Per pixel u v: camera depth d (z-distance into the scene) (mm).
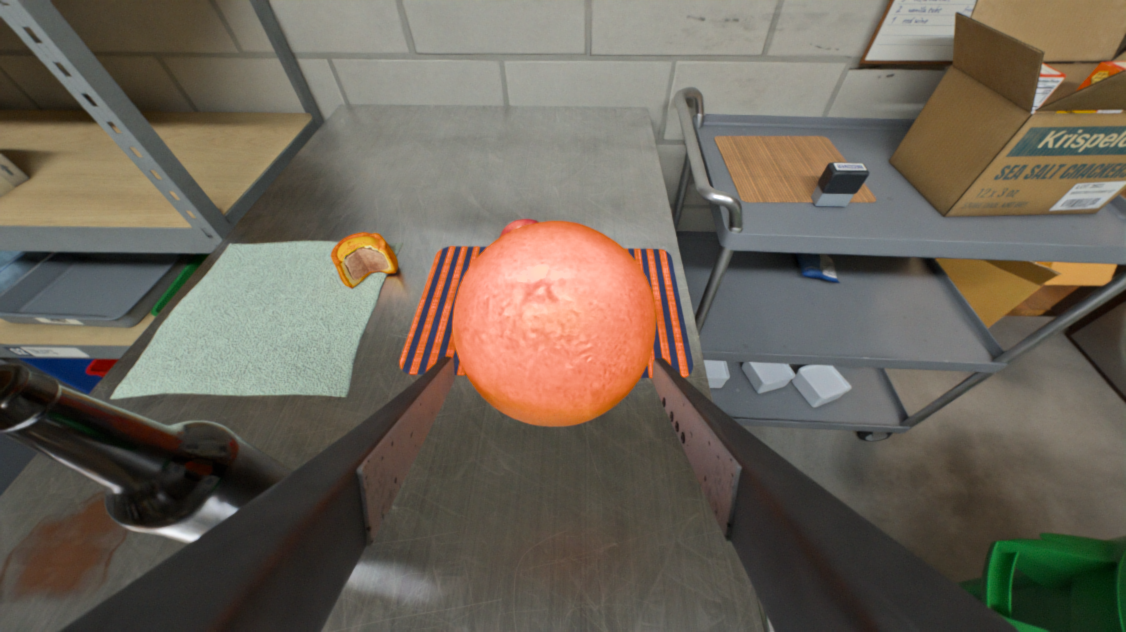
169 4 862
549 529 400
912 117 1022
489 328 136
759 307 1097
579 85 975
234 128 961
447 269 629
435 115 963
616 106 1012
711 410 117
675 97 911
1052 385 1527
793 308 1095
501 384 142
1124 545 590
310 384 501
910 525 1221
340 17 877
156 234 740
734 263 1206
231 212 765
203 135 939
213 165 858
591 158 842
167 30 899
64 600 363
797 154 908
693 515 409
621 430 466
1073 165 691
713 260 1214
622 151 861
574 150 863
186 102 1020
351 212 724
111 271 1186
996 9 703
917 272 1185
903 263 1209
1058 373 1561
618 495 421
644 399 491
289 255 650
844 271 1186
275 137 934
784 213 775
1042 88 661
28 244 763
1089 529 1216
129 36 909
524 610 359
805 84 965
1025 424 1428
